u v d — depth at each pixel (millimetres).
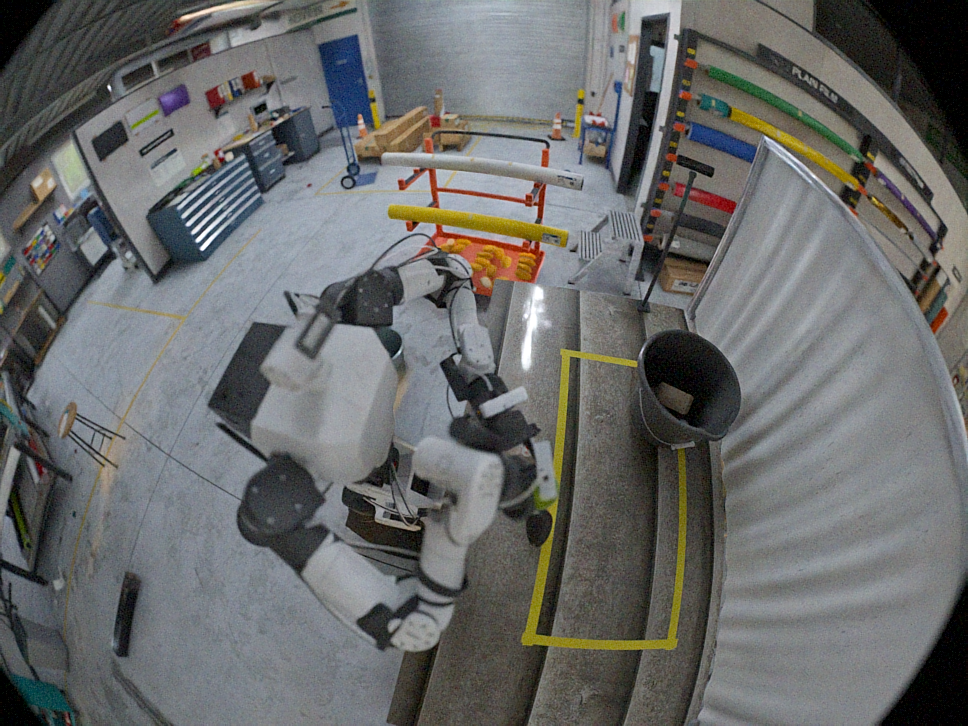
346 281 643
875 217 1110
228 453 1857
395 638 388
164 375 2281
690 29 955
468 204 3270
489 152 4158
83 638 799
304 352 414
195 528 1557
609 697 541
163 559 1409
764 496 622
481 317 2351
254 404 492
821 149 1110
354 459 511
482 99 4908
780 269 648
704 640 578
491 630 697
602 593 722
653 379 1037
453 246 2574
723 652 513
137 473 1752
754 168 664
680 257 2453
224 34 2781
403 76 4729
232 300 2728
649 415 843
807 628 283
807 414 517
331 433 475
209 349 2396
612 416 1015
